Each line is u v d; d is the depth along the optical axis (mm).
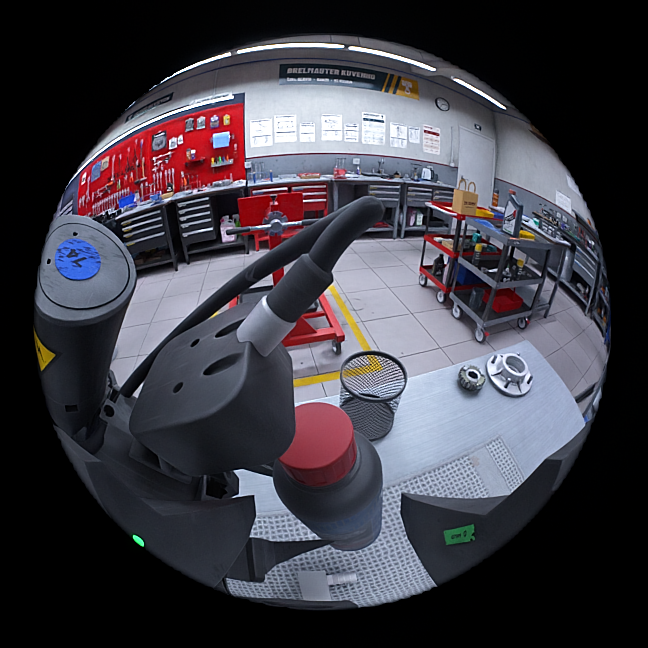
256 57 2000
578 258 2141
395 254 3242
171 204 2852
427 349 1820
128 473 75
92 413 71
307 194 3051
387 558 197
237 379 56
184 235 2894
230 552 56
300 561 200
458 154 3596
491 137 3395
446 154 3576
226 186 2727
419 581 151
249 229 1061
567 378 1425
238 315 82
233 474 117
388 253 3262
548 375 404
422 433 345
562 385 373
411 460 312
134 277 73
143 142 2375
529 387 379
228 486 110
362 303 2309
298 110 2806
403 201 3460
